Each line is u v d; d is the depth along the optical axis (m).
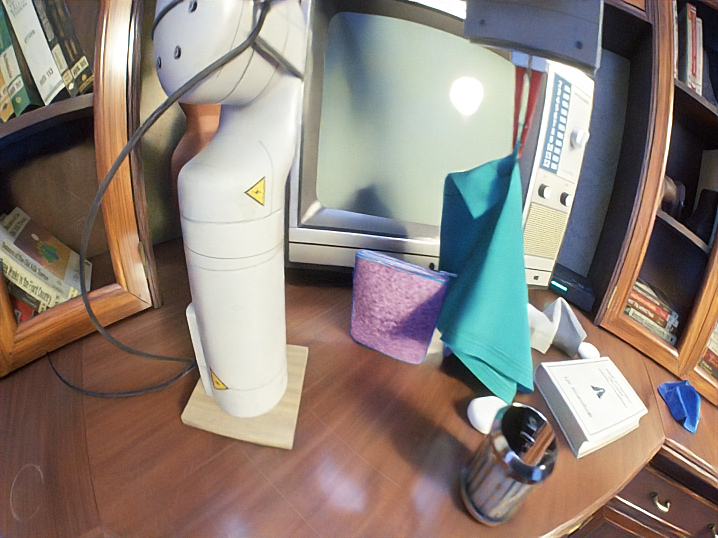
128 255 0.301
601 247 0.567
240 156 0.170
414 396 0.305
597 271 0.558
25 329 0.171
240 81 0.143
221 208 0.161
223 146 0.179
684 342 0.289
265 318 0.214
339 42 0.339
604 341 0.430
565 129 0.380
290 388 0.280
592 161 0.576
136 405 0.222
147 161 0.462
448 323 0.284
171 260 0.484
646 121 0.304
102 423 0.187
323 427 0.258
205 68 0.111
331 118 0.383
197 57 0.111
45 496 0.090
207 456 0.206
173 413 0.231
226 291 0.184
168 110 0.461
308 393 0.291
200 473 0.191
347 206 0.440
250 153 0.173
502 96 0.373
